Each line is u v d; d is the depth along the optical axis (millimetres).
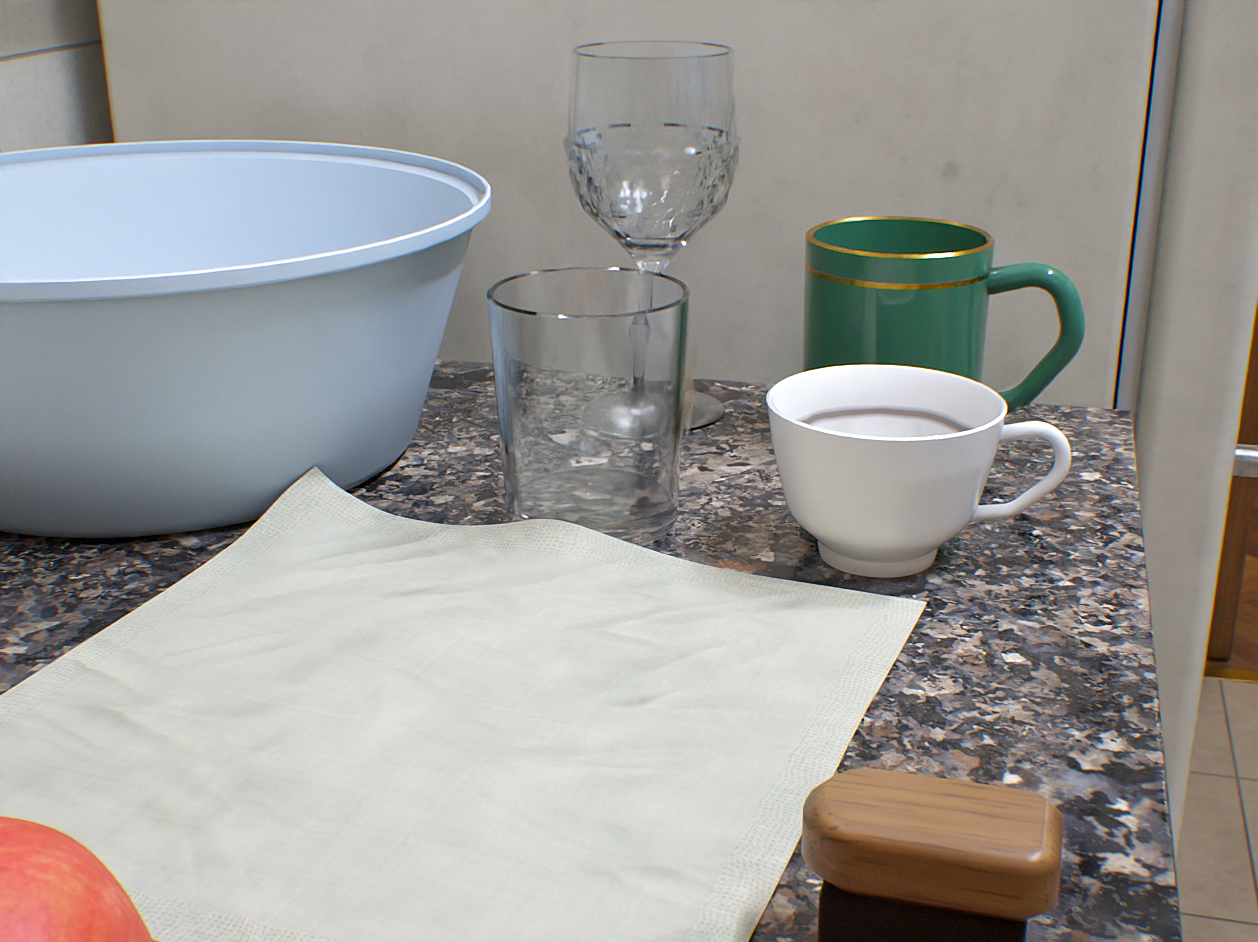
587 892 406
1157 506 833
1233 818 2044
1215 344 796
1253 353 2263
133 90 894
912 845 359
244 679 513
